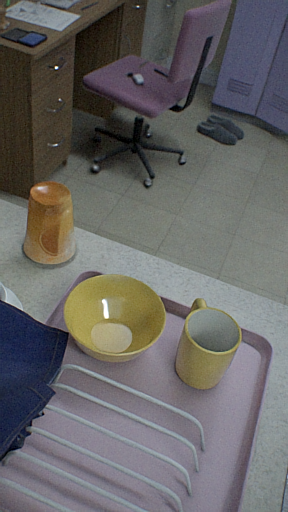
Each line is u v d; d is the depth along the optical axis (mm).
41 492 581
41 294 799
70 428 641
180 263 2216
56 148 2400
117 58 2791
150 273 868
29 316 705
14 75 1971
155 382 706
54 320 755
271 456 657
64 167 2624
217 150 2980
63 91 2260
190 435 657
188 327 705
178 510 588
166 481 610
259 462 649
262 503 612
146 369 720
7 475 589
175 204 2531
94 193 2499
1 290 717
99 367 711
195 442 651
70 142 2538
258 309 844
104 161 2721
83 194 2480
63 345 678
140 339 736
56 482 591
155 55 3304
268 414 701
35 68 1955
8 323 683
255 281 2202
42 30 2016
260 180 2806
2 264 834
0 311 683
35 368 656
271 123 3136
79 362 712
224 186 2713
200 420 675
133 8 2731
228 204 2596
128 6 2652
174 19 3436
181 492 603
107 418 657
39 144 2214
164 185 2639
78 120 2998
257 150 3045
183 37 2015
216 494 608
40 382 607
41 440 624
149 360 732
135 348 723
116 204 2460
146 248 2256
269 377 746
